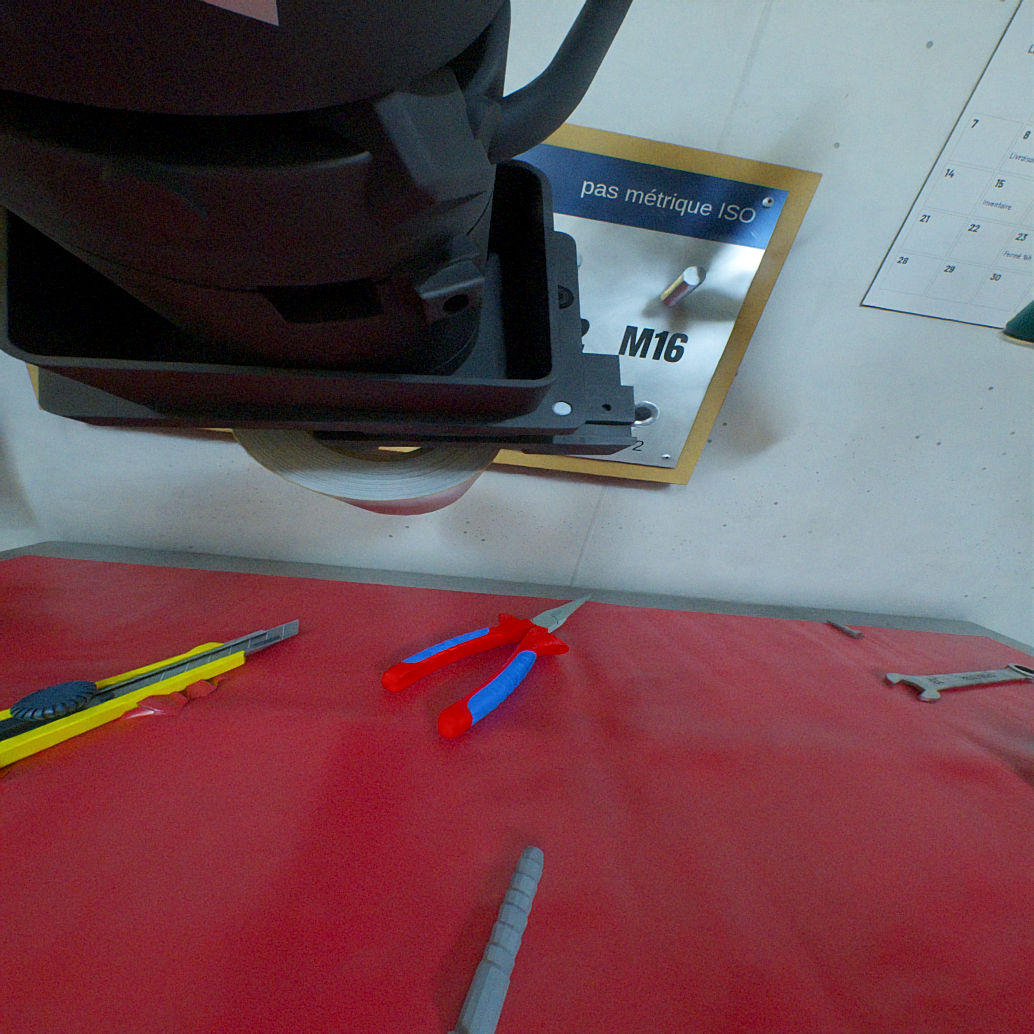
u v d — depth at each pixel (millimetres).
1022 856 159
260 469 338
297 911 113
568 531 377
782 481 361
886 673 297
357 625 272
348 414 77
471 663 244
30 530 356
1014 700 280
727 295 266
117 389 62
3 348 52
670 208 244
